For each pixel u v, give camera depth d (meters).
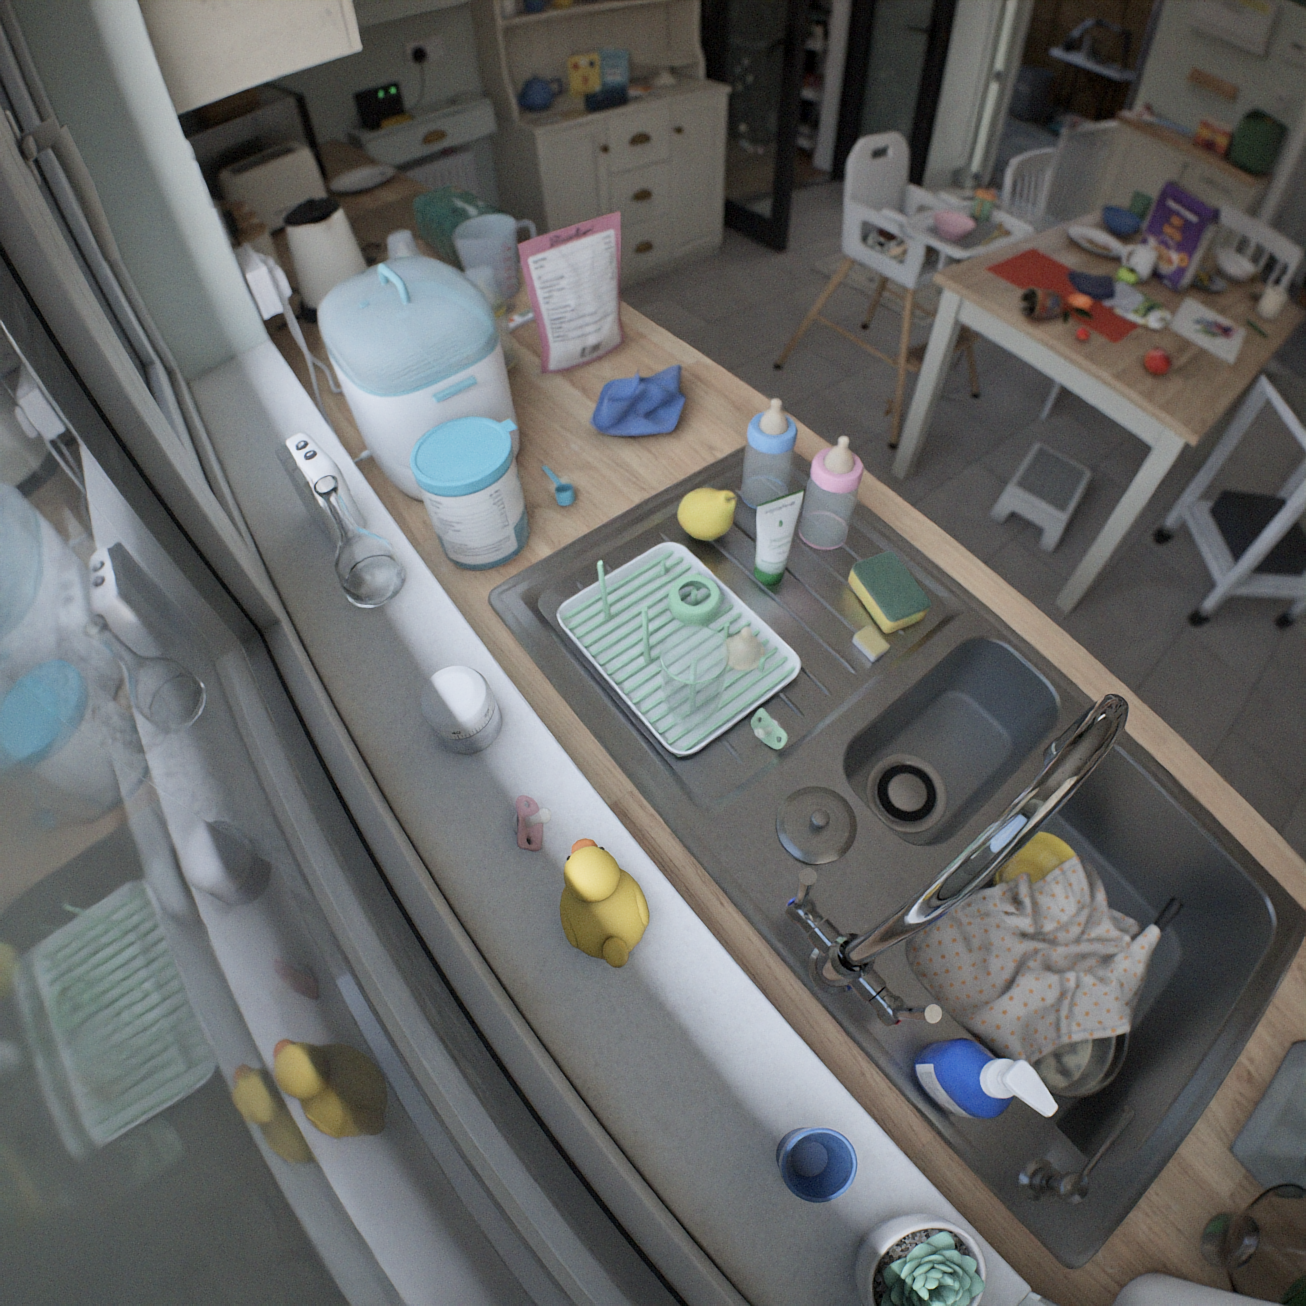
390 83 1.976
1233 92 2.185
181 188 0.771
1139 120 2.436
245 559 0.601
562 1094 0.412
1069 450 2.369
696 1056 0.474
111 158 0.677
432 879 0.548
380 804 0.540
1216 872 0.683
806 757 0.756
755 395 1.105
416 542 0.945
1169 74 2.390
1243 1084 0.521
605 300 1.082
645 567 0.896
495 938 0.526
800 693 0.808
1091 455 2.357
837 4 3.017
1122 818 0.785
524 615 0.869
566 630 0.834
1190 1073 0.539
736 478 1.003
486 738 0.606
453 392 0.837
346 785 0.537
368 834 0.514
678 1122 0.448
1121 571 2.047
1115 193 2.766
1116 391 1.428
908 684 0.803
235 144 1.535
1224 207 1.937
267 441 0.871
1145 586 2.012
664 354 1.173
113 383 0.389
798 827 0.705
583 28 2.267
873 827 0.709
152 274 0.826
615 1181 0.380
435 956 0.463
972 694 0.920
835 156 3.687
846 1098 0.452
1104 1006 0.671
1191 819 0.691
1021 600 0.870
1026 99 4.711
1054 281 1.673
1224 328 1.582
